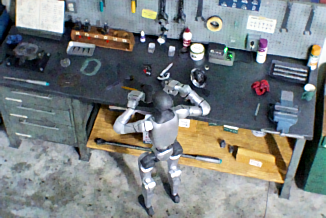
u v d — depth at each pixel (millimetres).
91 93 4406
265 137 5045
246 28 4513
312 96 4348
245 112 4304
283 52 4617
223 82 4485
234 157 4913
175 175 4583
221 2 4360
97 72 4539
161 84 4418
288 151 4956
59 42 4739
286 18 4359
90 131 5100
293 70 4564
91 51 4673
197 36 4683
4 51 4671
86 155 5064
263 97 4395
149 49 4649
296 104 4356
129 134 5053
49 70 4547
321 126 4282
